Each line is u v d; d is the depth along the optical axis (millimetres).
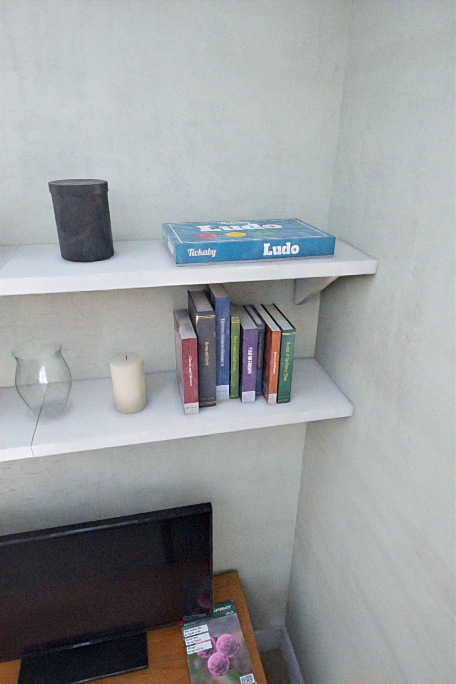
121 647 1237
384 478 879
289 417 947
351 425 1001
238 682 1169
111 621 1179
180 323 920
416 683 830
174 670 1198
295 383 1055
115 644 1244
